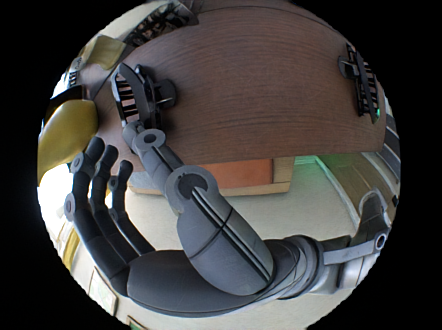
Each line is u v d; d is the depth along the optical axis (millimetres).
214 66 69
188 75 76
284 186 501
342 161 565
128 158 150
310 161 685
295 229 363
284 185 497
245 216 498
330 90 52
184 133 111
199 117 99
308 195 477
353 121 55
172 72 74
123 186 76
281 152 105
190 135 112
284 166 438
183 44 54
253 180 467
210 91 83
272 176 460
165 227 520
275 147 103
